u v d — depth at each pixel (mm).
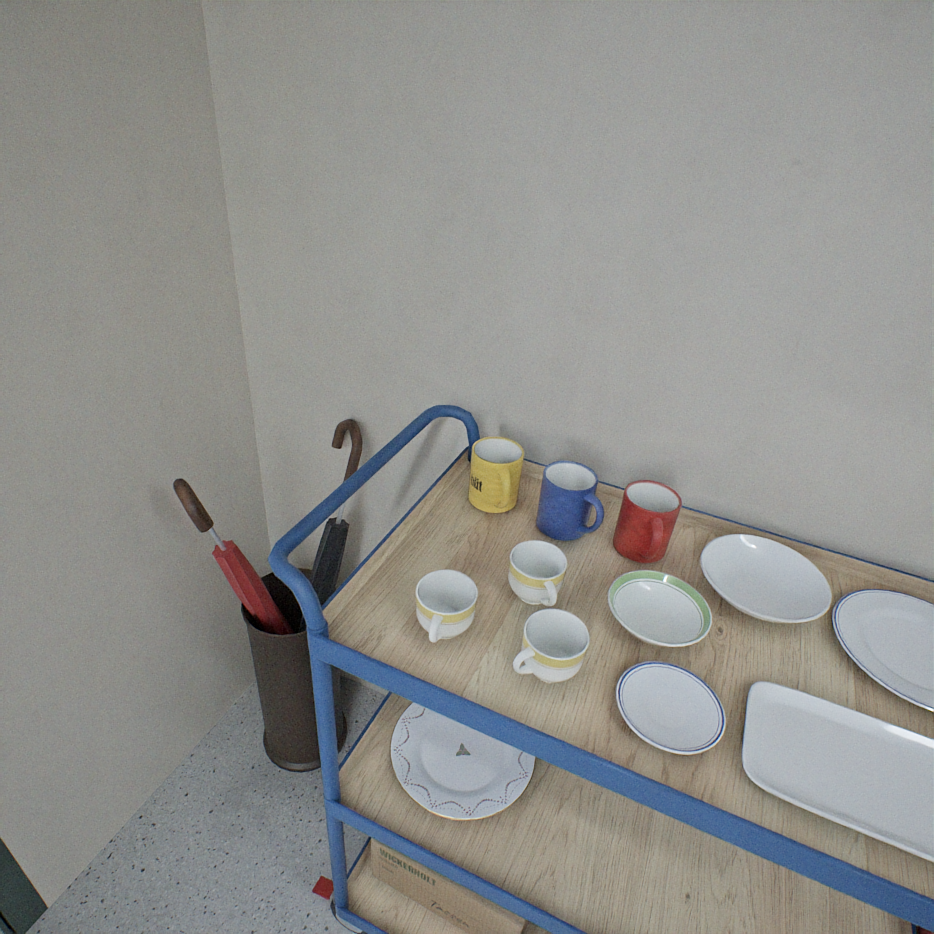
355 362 1227
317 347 1249
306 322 1230
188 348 1192
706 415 987
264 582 1418
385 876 1195
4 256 846
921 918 559
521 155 916
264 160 1097
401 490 1341
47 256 900
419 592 788
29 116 824
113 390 1066
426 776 1008
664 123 822
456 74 900
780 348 895
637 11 777
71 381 990
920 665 796
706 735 684
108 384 1054
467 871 883
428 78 918
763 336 897
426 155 974
